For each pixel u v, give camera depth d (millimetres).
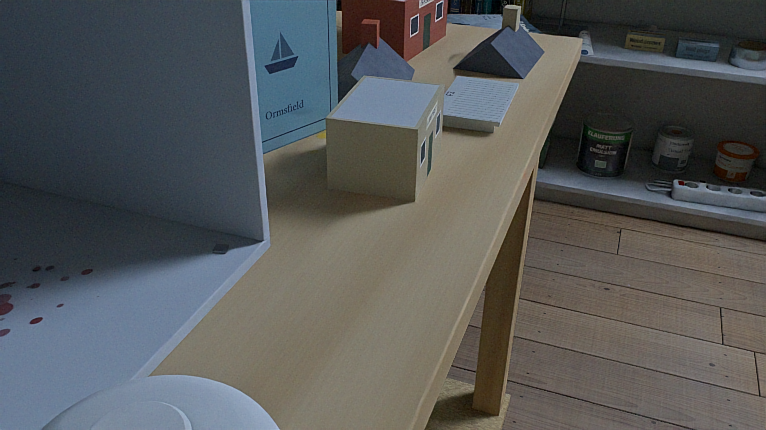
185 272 396
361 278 407
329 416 316
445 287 401
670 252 1881
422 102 499
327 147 483
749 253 1882
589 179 2089
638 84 2178
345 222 461
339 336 363
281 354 351
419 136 465
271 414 316
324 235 447
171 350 350
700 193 1955
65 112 430
